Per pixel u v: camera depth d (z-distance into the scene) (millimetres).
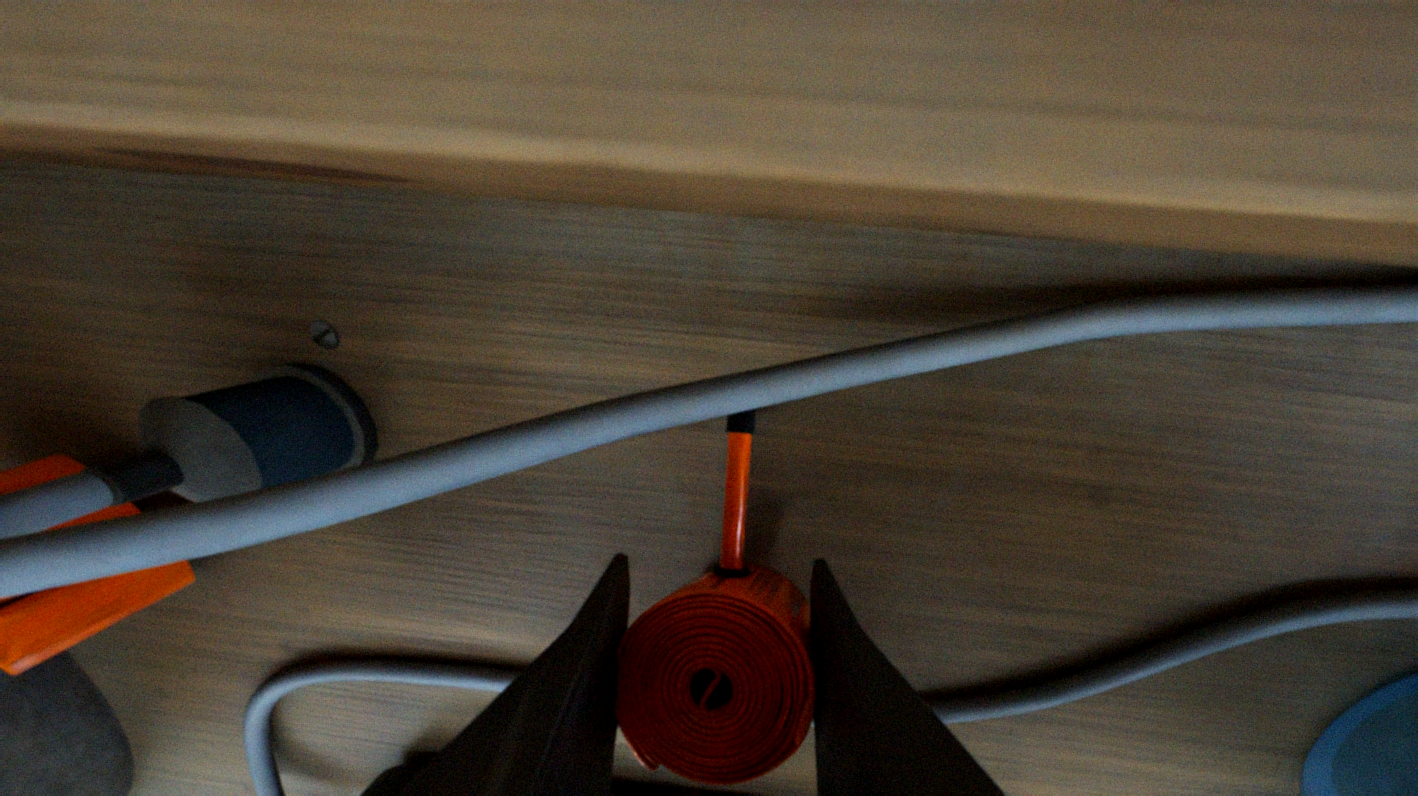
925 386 144
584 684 109
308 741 238
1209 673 176
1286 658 171
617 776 228
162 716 240
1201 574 161
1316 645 167
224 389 140
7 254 153
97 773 238
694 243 135
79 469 164
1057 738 195
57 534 77
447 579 190
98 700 235
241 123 53
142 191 142
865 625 181
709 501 166
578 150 51
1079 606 170
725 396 113
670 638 135
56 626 157
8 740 207
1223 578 161
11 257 154
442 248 141
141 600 175
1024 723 193
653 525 172
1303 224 55
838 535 167
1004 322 124
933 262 131
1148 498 152
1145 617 169
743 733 136
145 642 220
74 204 145
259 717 223
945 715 185
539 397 157
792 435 154
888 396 147
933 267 132
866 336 140
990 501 157
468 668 203
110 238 148
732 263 136
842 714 118
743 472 147
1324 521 150
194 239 146
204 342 159
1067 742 195
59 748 222
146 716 241
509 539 180
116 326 160
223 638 214
